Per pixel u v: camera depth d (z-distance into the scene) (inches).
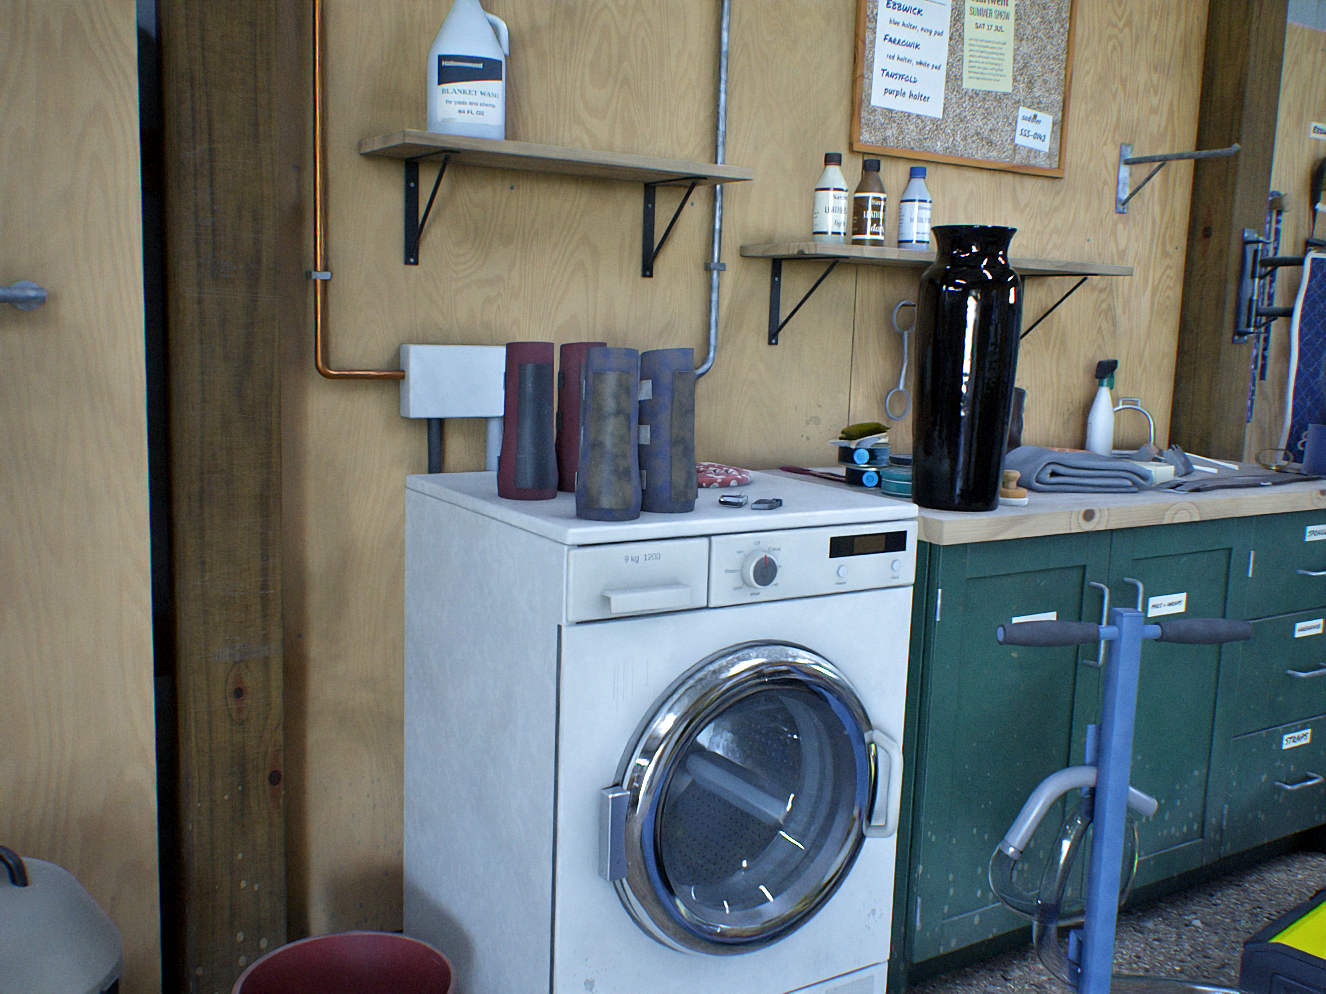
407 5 79.96
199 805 75.17
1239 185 120.81
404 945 72.87
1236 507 94.34
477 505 70.86
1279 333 135.97
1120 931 97.64
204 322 71.44
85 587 70.06
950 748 82.10
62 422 68.25
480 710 71.95
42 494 68.22
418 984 72.38
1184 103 122.11
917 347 81.51
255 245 72.36
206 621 73.87
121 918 73.68
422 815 80.38
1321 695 106.15
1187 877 105.05
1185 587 93.85
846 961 76.98
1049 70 111.14
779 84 96.21
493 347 84.38
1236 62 120.03
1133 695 64.57
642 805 64.80
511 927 69.91
